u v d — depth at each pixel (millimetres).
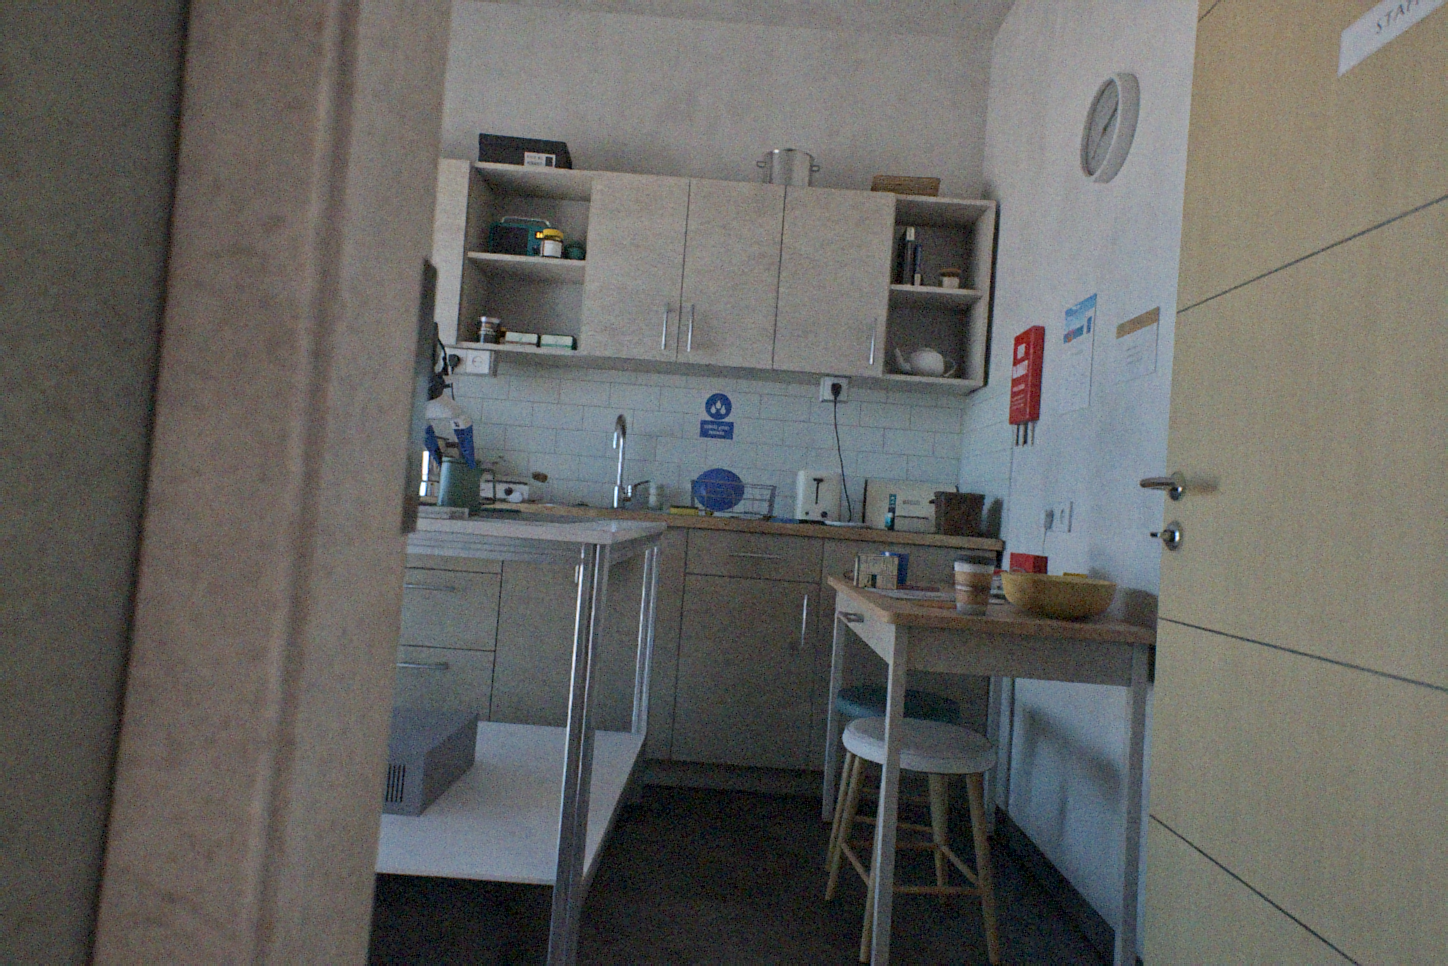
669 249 3258
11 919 369
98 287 386
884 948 1821
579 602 1627
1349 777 1102
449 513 1644
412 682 2932
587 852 1784
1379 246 1119
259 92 420
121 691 421
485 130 3598
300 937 445
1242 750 1317
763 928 2027
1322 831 1143
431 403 1978
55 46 356
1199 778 1424
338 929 491
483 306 3525
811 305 3252
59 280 365
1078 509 2364
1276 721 1245
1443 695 974
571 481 3540
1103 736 2123
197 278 417
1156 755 1561
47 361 362
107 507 401
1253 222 1391
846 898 2218
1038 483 2679
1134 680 1842
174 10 425
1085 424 2361
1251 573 1324
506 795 2082
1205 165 1550
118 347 401
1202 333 1512
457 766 2156
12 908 369
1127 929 1824
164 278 428
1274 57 1378
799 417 3552
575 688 1622
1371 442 1104
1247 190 1416
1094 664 1849
